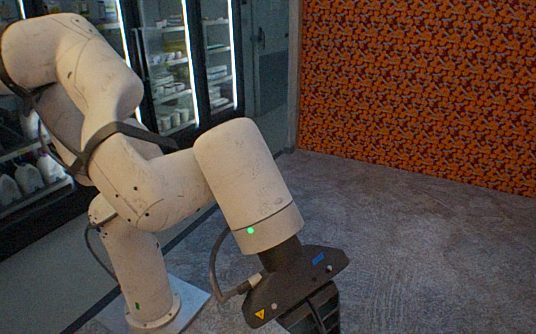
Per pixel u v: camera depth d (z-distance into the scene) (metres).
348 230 0.912
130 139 0.551
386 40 1.060
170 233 2.259
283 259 0.315
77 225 2.352
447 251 0.817
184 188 0.313
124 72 0.369
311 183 1.153
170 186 0.299
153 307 0.618
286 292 0.318
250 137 0.309
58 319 1.600
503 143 1.000
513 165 1.010
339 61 1.175
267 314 0.309
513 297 0.664
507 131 0.979
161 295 0.623
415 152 1.174
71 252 2.082
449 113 1.055
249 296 0.322
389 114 1.164
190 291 0.716
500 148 1.012
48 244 2.152
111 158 0.296
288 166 1.276
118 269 0.564
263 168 0.308
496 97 0.956
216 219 0.974
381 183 1.141
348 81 1.190
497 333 0.589
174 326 0.634
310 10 1.146
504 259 0.774
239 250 0.850
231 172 0.300
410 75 1.069
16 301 1.690
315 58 1.216
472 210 0.974
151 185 0.290
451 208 0.989
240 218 0.306
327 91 1.249
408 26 1.006
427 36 0.989
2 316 1.586
